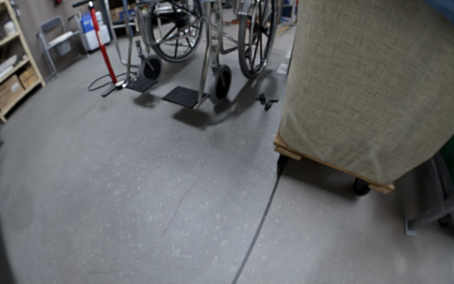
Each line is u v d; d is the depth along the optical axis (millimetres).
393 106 201
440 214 216
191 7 1119
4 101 717
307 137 366
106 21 1850
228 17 2827
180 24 954
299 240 397
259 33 787
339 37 186
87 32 1442
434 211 245
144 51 1418
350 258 336
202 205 472
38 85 1256
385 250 321
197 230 420
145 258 352
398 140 233
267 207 469
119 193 477
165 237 400
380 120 235
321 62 231
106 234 379
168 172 544
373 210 429
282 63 1182
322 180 526
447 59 86
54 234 326
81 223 383
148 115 743
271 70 1080
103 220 407
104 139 636
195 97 648
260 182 526
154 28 2299
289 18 3442
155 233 405
